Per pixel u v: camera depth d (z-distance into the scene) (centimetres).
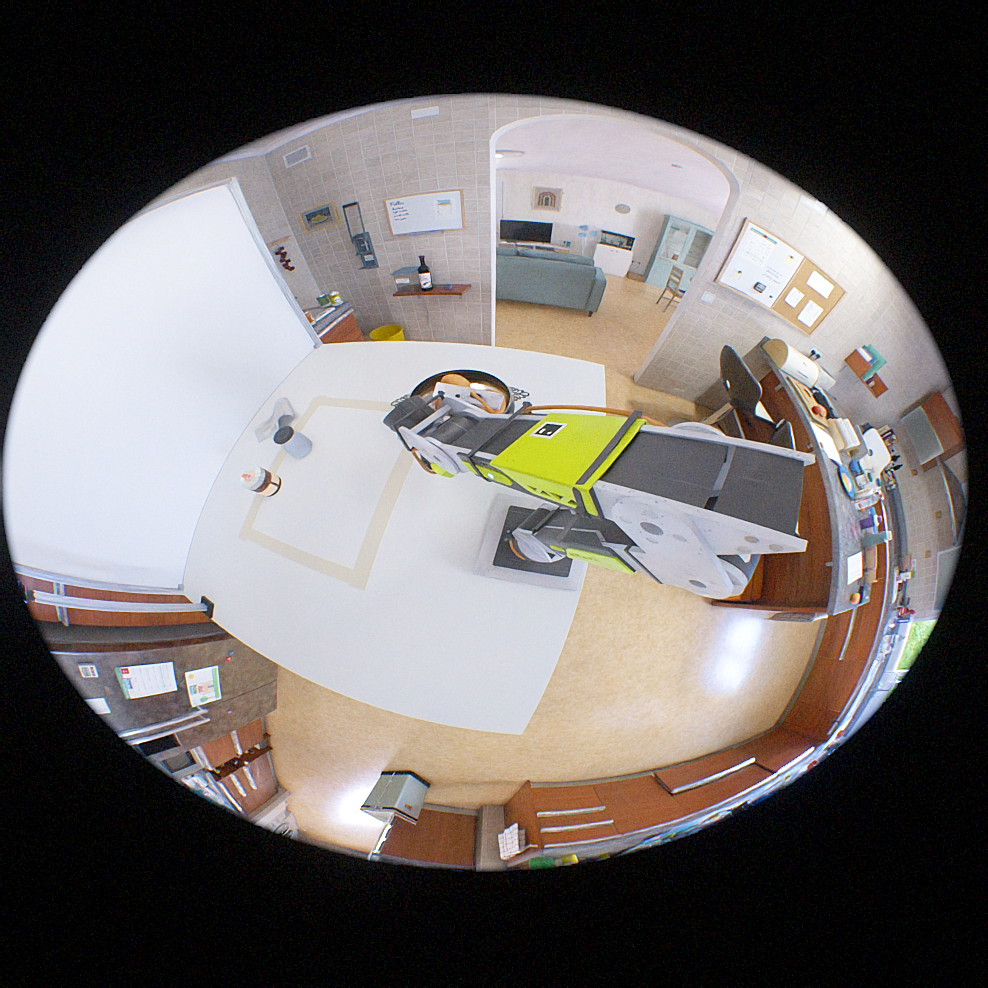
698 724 69.3
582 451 13.8
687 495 9.0
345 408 65.4
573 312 238.1
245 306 41.6
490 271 113.7
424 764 70.3
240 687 59.1
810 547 70.9
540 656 40.4
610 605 121.1
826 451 60.3
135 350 17.2
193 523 49.7
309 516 52.7
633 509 10.2
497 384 63.2
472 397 32.3
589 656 108.8
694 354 133.6
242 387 57.5
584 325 224.9
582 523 24.8
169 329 23.4
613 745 73.6
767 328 80.3
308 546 49.8
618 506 10.9
